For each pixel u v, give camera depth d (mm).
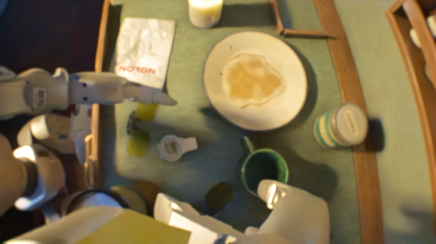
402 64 368
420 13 237
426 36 233
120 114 452
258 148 455
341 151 465
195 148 432
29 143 434
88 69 1240
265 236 82
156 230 62
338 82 507
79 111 276
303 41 522
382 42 415
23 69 1211
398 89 388
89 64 1248
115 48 484
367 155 467
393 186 410
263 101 476
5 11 1311
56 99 234
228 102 467
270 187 217
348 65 518
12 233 972
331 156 461
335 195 442
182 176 433
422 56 279
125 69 474
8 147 312
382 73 430
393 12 289
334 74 508
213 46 479
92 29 1305
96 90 261
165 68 479
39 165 393
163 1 523
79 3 1350
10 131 1110
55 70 1225
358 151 468
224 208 424
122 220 60
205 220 130
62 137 513
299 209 114
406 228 360
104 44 466
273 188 214
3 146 298
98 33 1300
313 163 455
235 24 519
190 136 452
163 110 460
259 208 428
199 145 449
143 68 476
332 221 429
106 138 439
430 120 253
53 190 403
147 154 438
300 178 446
